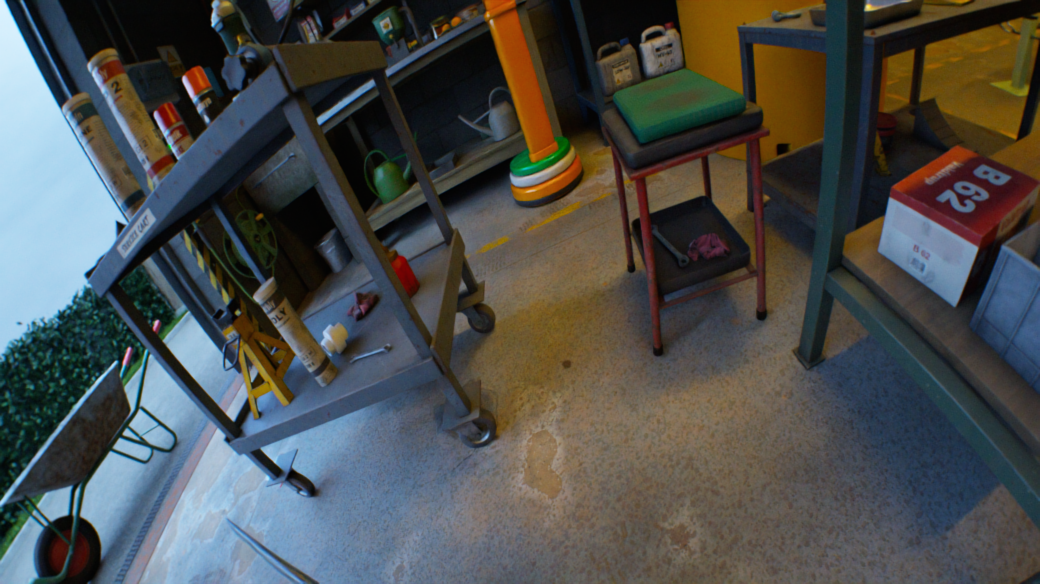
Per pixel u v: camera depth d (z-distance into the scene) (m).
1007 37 1.160
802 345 0.642
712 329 0.820
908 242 0.399
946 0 0.431
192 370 2.671
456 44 1.675
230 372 2.071
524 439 0.825
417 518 0.771
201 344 3.240
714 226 0.871
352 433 1.083
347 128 2.348
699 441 0.647
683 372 0.774
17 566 1.556
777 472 0.536
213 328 1.824
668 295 0.965
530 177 1.676
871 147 0.524
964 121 0.705
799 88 1.001
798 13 0.668
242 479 1.136
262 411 0.803
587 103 2.122
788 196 0.838
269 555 0.258
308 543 0.816
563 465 0.737
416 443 0.947
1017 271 0.226
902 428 0.458
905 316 0.383
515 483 0.749
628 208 1.391
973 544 0.291
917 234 0.378
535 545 0.634
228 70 0.395
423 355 0.664
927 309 0.360
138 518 1.247
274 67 0.379
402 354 0.716
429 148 2.507
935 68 1.237
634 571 0.534
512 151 1.997
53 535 0.891
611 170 1.723
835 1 0.319
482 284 1.135
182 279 1.629
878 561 0.363
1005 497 0.292
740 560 0.472
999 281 0.252
